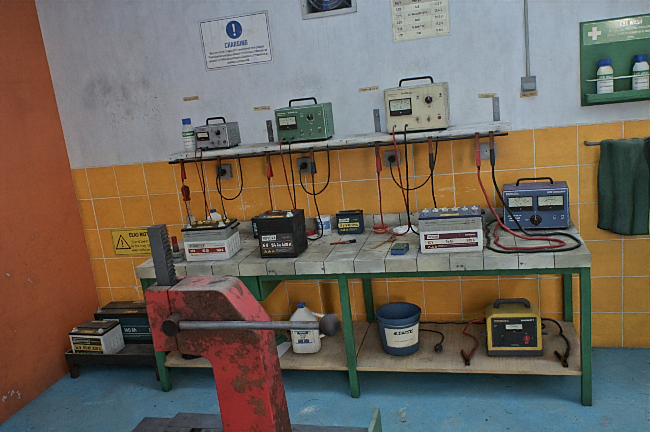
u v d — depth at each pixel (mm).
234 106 3353
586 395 2640
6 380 3158
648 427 2457
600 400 2685
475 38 2938
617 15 2756
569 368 2664
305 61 3184
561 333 2895
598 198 2916
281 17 3157
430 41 2996
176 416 1268
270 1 3151
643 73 2715
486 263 2576
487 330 2830
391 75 3088
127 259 3795
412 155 3159
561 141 2950
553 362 2732
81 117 3625
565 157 2964
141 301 3773
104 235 3793
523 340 2797
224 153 3133
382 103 3136
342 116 3209
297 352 3133
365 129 3195
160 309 1101
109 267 3847
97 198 3737
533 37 2870
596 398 2704
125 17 3385
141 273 3051
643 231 2882
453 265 2617
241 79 3302
